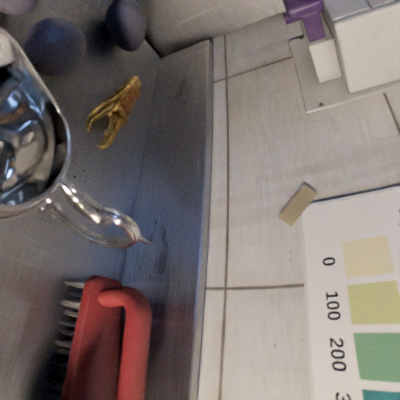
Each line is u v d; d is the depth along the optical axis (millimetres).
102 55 414
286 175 320
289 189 308
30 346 212
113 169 373
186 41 548
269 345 227
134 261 337
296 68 389
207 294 289
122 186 379
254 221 310
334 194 276
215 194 358
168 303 283
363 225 241
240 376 222
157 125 457
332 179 286
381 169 261
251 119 393
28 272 237
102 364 226
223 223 329
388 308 192
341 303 214
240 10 481
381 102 298
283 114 368
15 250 234
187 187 360
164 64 544
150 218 363
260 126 378
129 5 404
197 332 254
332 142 309
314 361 199
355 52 274
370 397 166
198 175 361
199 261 295
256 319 248
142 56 507
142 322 222
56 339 232
